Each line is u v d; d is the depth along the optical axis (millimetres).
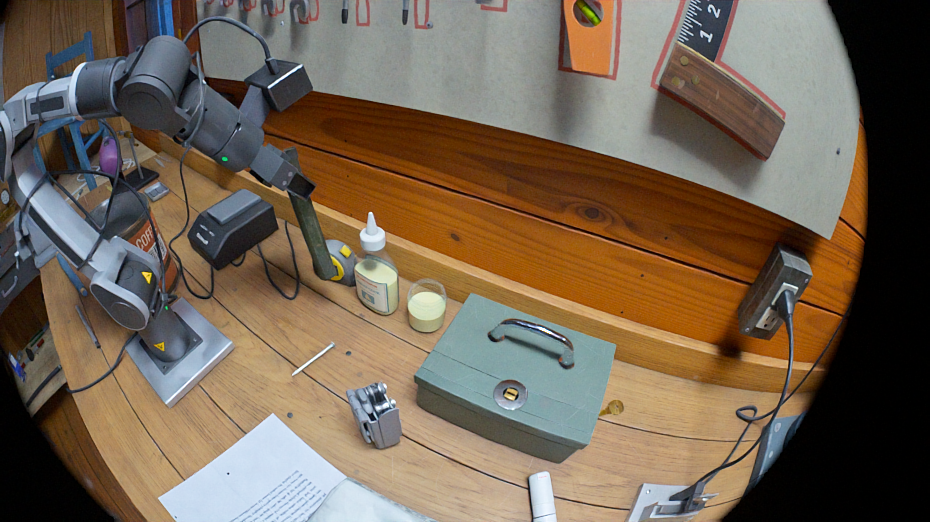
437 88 381
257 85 330
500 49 324
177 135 278
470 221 484
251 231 622
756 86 196
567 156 370
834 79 112
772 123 186
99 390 304
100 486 436
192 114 269
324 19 416
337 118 530
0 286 422
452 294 539
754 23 171
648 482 242
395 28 372
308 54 458
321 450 326
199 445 296
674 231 331
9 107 152
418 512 263
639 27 244
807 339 217
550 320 457
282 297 538
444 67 365
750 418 240
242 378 400
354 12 389
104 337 396
